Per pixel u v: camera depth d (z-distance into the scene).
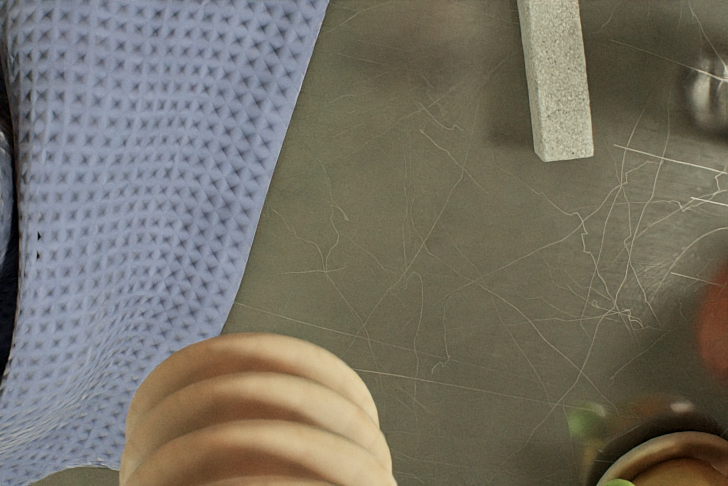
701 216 0.244
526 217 0.249
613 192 0.245
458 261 0.255
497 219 0.250
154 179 0.246
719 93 0.233
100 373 0.265
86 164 0.220
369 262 0.257
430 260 0.256
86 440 0.280
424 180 0.249
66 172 0.215
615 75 0.236
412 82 0.242
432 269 0.256
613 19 0.232
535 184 0.246
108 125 0.220
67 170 0.215
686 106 0.236
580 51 0.219
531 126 0.242
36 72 0.210
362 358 0.266
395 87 0.243
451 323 0.260
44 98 0.209
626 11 0.230
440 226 0.253
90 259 0.233
